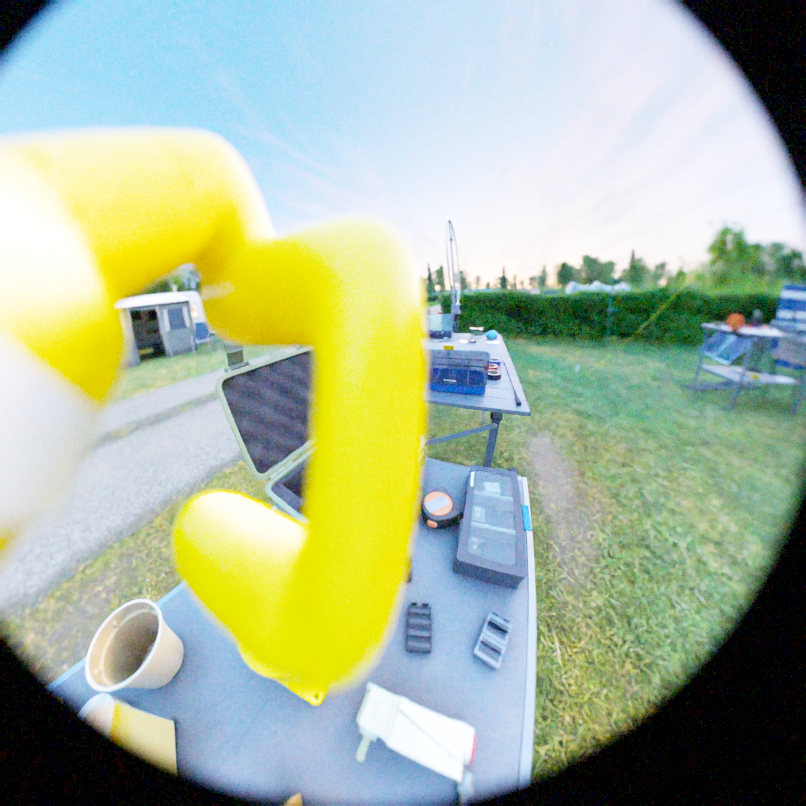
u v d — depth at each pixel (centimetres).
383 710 7.7
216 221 9.5
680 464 56.8
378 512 5.9
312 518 6.0
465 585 20.5
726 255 360.2
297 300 9.3
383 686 10.7
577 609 31.6
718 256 361.9
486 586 19.6
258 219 12.2
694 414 80.0
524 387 191.6
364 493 5.8
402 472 6.8
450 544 27.2
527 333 364.8
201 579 7.1
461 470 43.4
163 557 56.3
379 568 5.5
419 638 14.8
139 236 5.9
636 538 41.2
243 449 33.6
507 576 18.3
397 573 6.2
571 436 108.8
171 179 6.3
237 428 34.3
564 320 323.5
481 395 54.9
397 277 8.2
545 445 109.4
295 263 9.1
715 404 75.6
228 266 11.4
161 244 7.1
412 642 14.3
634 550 38.2
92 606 28.6
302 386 49.2
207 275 11.9
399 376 7.2
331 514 5.6
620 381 154.0
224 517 10.3
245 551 8.3
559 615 32.3
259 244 11.4
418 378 8.4
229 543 8.6
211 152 7.8
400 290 8.1
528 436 120.8
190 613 15.9
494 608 16.6
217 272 11.6
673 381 127.0
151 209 6.0
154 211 6.1
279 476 36.4
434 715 6.8
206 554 8.0
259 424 38.5
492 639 12.9
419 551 27.0
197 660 10.9
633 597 26.4
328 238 8.6
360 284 7.4
